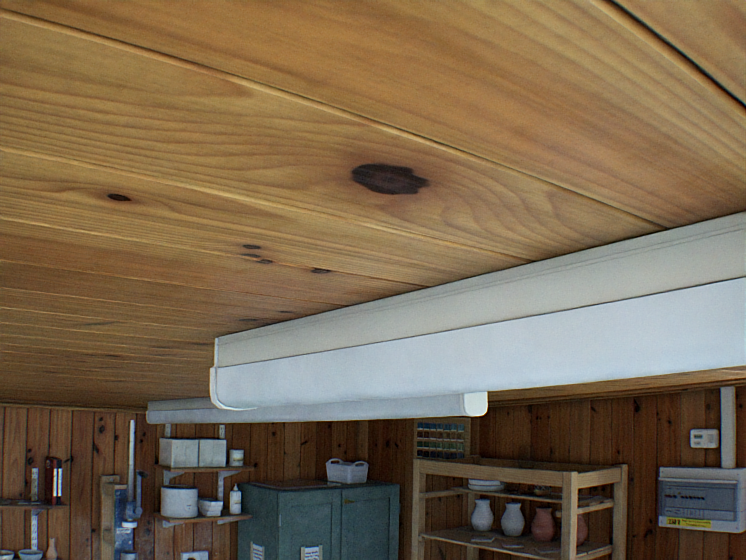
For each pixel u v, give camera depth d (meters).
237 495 3.547
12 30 0.201
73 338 0.915
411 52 0.229
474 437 3.589
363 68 0.239
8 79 0.232
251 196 0.375
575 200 0.383
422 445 3.854
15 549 2.941
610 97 0.259
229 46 0.221
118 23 0.203
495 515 3.405
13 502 2.890
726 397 2.543
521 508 3.288
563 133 0.293
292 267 0.529
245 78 0.248
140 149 0.303
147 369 1.372
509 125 0.286
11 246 0.452
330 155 0.318
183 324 0.798
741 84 0.244
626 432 2.913
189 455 3.394
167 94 0.253
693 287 0.415
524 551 2.748
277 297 0.645
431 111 0.273
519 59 0.233
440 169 0.337
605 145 0.306
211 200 0.374
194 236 0.441
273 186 0.356
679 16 0.202
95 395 2.440
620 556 2.765
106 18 0.200
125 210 0.386
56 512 3.100
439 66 0.238
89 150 0.301
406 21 0.210
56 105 0.256
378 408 1.701
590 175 0.343
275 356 0.783
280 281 0.577
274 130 0.289
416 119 0.280
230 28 0.211
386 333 0.641
